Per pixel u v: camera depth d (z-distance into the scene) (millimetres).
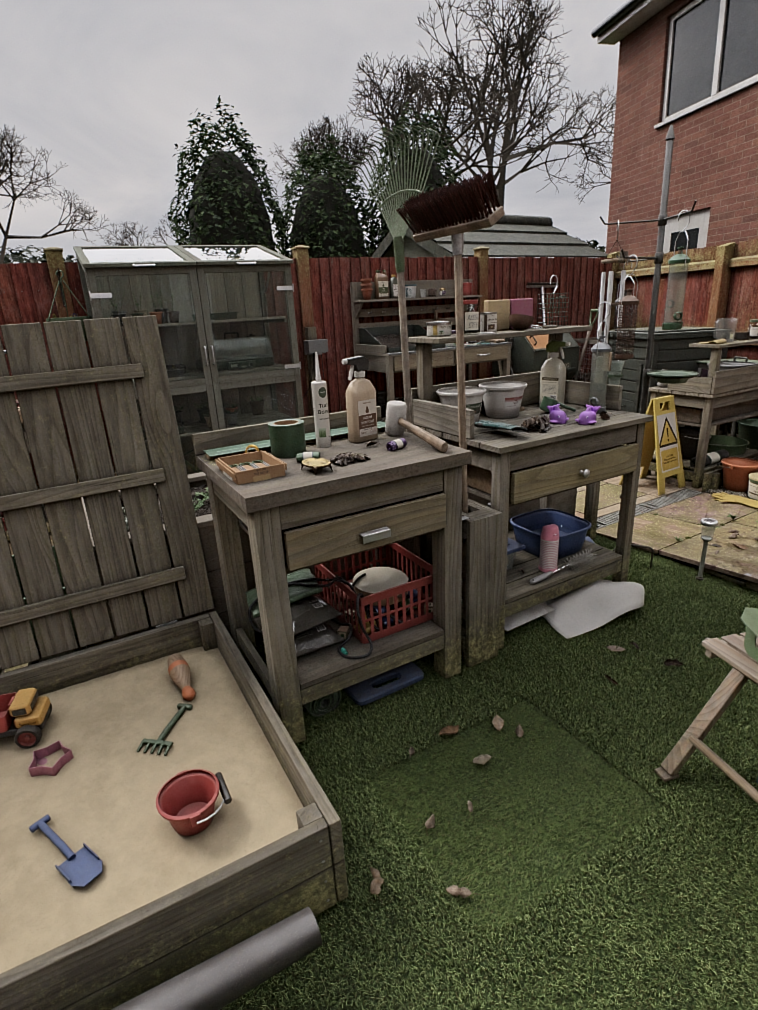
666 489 3582
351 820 1374
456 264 1567
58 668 1692
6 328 1559
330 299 4641
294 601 1736
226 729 1504
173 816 1141
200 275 3474
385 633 1785
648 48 6942
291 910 1107
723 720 1638
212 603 1928
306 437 1841
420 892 1204
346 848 1311
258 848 1160
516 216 7711
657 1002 977
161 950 970
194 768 1372
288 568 1448
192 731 1497
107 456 1721
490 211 1397
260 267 3643
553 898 1173
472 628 1882
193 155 8965
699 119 6312
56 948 888
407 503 1574
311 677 1611
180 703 1590
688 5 6276
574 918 1130
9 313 3568
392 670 1901
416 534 1619
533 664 1954
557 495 2815
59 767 1381
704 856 1238
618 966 1034
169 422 1799
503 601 1961
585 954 1063
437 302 5153
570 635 2081
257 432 1842
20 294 3569
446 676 1876
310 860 1094
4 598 1625
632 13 6759
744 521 2928
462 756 1566
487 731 1658
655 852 1256
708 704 1414
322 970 1056
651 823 1323
